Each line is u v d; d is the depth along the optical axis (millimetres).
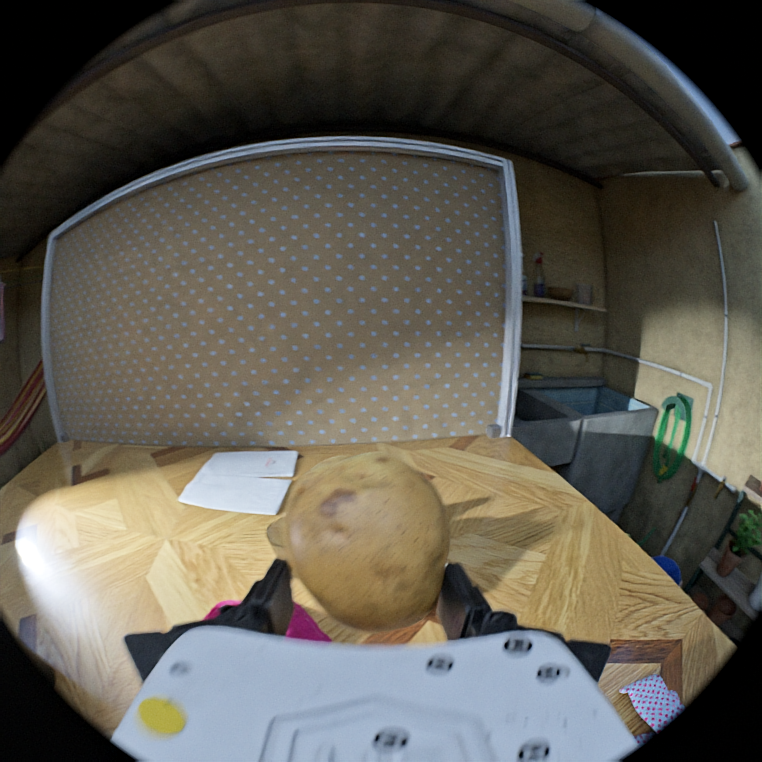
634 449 1280
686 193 620
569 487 664
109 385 794
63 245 583
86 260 648
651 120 362
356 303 861
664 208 870
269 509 620
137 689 117
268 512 609
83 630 151
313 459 867
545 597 360
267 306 827
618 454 1264
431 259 854
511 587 399
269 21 245
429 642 316
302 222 777
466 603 90
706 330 811
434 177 783
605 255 1585
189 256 746
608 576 355
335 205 776
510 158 1380
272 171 715
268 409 904
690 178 523
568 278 1619
